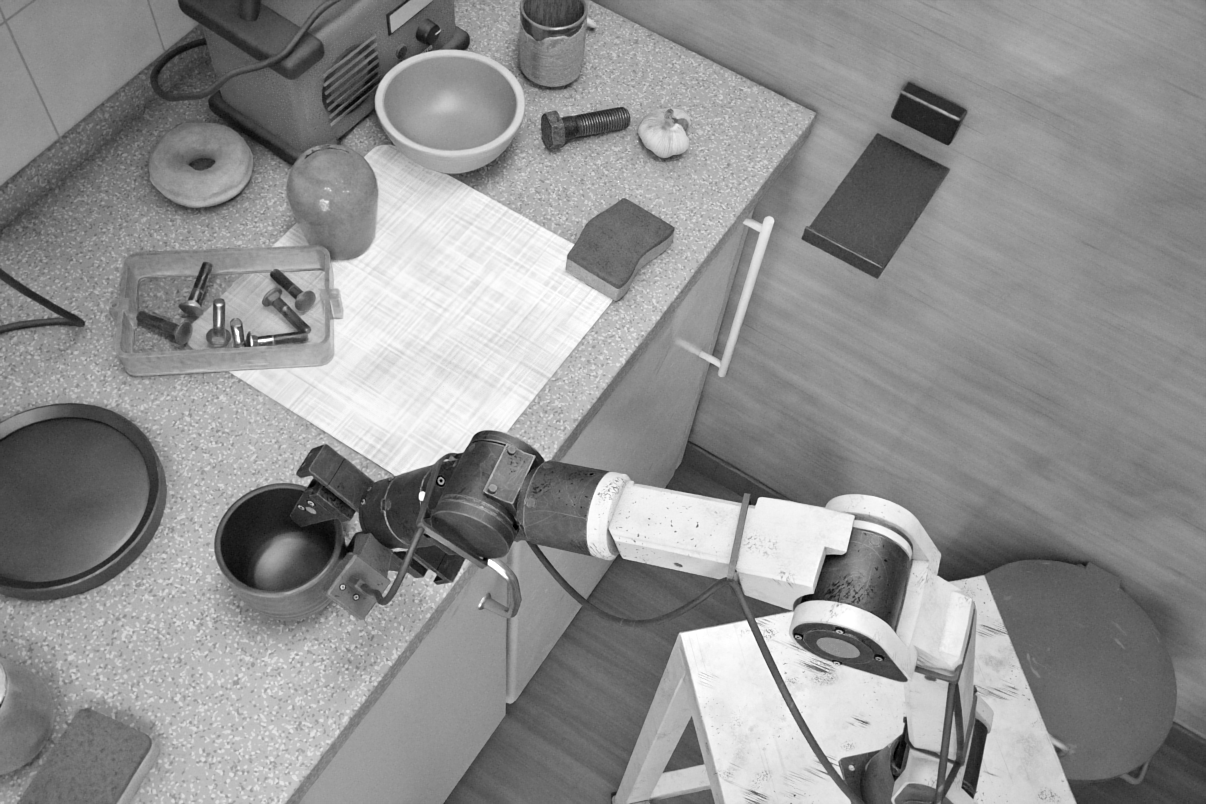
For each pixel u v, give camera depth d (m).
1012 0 1.113
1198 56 1.054
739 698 1.085
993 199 1.302
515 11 1.383
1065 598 1.627
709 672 1.095
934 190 1.284
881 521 0.735
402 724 1.236
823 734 1.074
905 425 1.695
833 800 1.046
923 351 1.554
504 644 1.489
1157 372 1.357
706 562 0.745
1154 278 1.261
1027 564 1.654
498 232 1.220
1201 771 1.916
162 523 1.041
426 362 1.138
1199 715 1.831
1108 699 1.557
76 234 1.186
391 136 1.185
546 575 1.535
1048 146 1.211
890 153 1.306
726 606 1.999
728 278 1.555
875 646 0.706
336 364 1.130
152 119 1.266
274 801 0.933
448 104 1.278
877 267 1.213
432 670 1.227
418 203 1.232
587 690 1.912
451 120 1.275
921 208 1.270
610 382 1.147
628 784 1.583
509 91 1.240
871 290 1.522
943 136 1.249
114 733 0.919
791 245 1.543
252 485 1.065
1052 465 1.582
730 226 1.251
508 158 1.273
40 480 1.036
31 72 1.119
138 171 1.230
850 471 1.863
